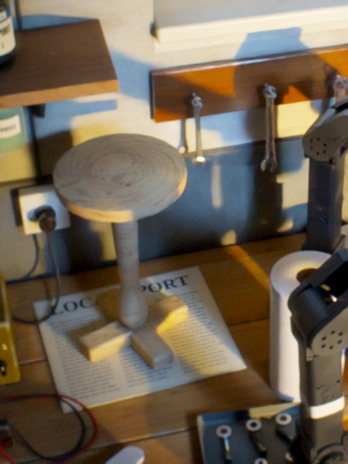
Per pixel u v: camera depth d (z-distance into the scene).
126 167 1.662
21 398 1.721
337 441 1.514
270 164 1.999
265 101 1.895
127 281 1.766
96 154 1.688
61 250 1.959
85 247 1.972
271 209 2.061
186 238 2.036
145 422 1.700
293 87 1.897
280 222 2.087
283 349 1.684
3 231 1.894
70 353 1.814
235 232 2.066
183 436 1.679
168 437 1.676
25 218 1.856
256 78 1.862
